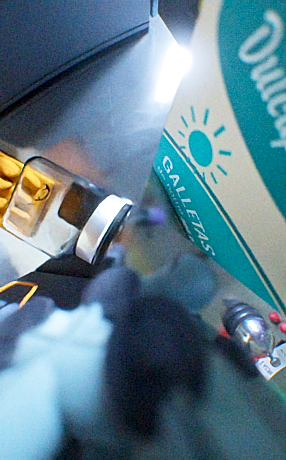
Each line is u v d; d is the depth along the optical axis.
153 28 0.201
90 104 0.212
